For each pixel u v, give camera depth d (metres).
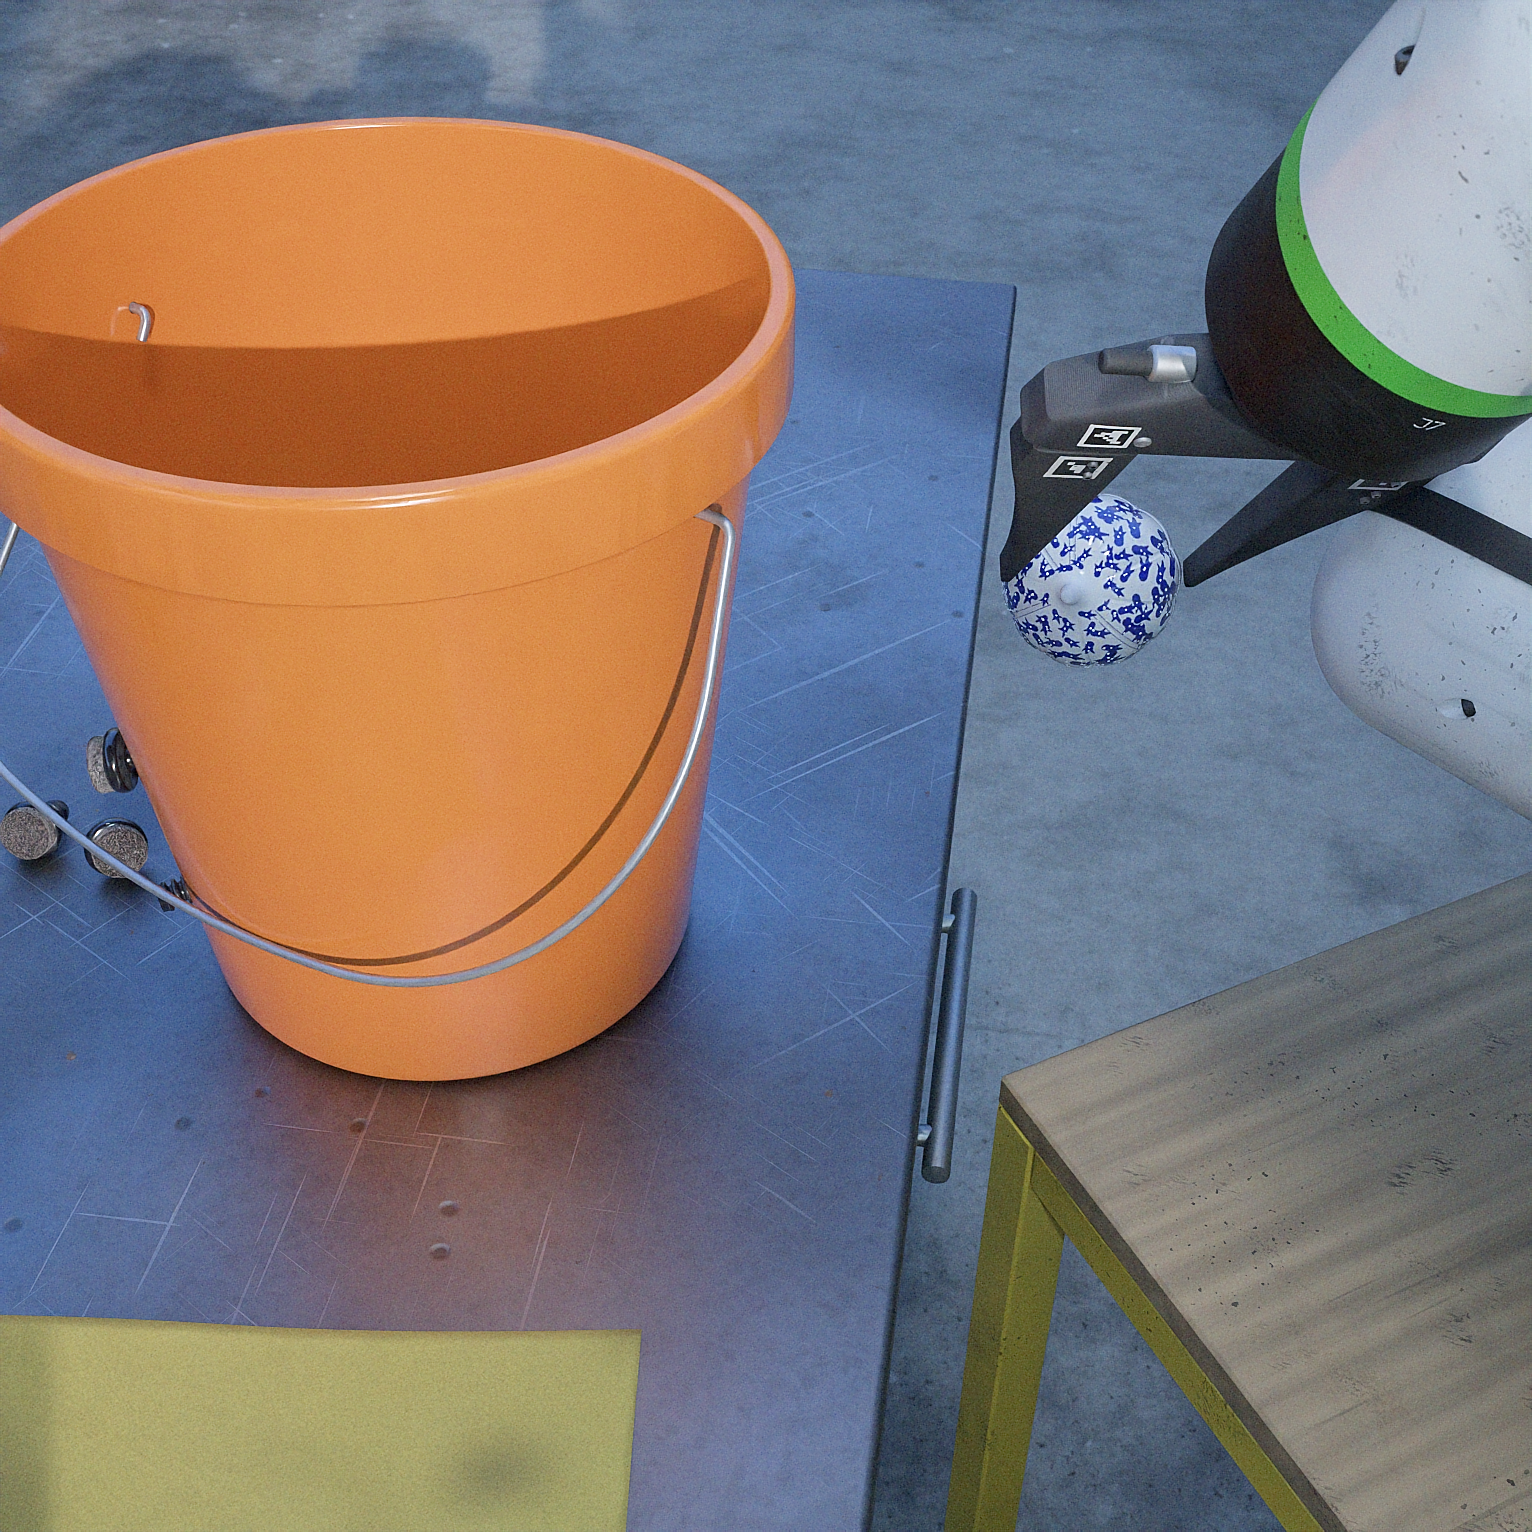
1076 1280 1.684
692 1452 0.610
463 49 3.890
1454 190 0.440
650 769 0.655
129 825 0.798
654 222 0.697
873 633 0.943
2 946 0.775
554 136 0.703
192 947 0.775
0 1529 0.589
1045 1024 1.911
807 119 3.644
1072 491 0.670
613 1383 0.627
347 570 0.528
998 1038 1.896
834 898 0.801
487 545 0.533
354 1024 0.695
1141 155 3.532
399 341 0.753
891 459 1.067
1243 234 0.535
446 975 0.640
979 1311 0.878
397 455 0.778
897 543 1.003
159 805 0.666
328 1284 0.656
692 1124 0.709
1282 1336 0.696
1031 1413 0.918
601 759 0.629
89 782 0.851
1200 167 3.493
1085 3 4.134
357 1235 0.671
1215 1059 0.795
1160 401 0.594
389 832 0.618
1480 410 0.503
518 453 0.777
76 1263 0.661
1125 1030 0.806
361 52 3.869
